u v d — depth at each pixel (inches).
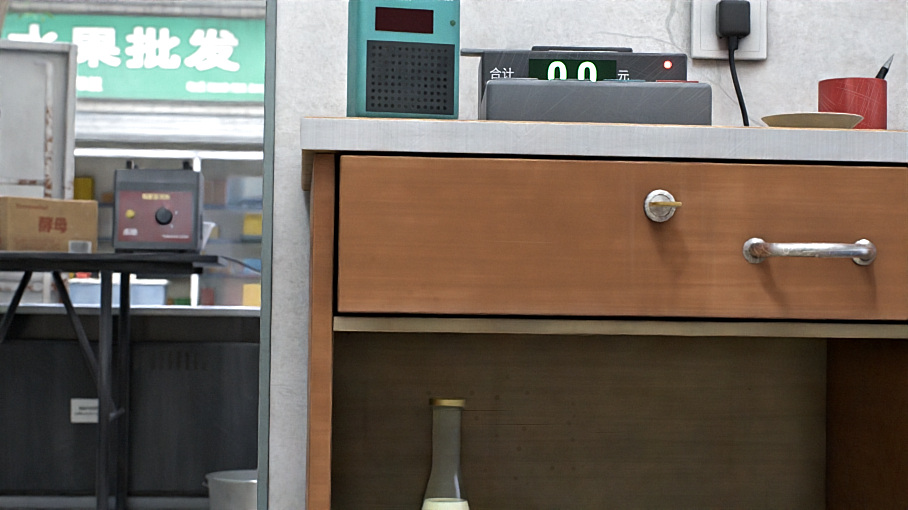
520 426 76.60
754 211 57.41
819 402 77.73
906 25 79.16
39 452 182.54
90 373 181.91
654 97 62.03
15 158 200.91
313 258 56.90
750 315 57.30
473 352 76.51
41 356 181.28
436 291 56.47
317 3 76.98
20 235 170.81
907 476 67.23
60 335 182.34
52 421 182.23
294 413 76.42
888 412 69.52
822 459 77.67
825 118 60.82
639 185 57.12
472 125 56.77
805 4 78.80
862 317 57.61
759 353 77.56
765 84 78.55
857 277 57.63
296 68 76.83
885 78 79.01
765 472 77.44
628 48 69.37
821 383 77.76
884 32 79.07
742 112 77.23
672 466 77.10
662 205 55.88
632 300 57.00
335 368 76.00
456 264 56.55
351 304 56.24
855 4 78.99
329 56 76.97
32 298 203.57
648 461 77.02
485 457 76.43
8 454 182.31
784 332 58.11
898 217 57.80
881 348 70.49
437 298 56.47
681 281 57.15
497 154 56.98
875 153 57.86
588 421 76.85
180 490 184.27
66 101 201.79
